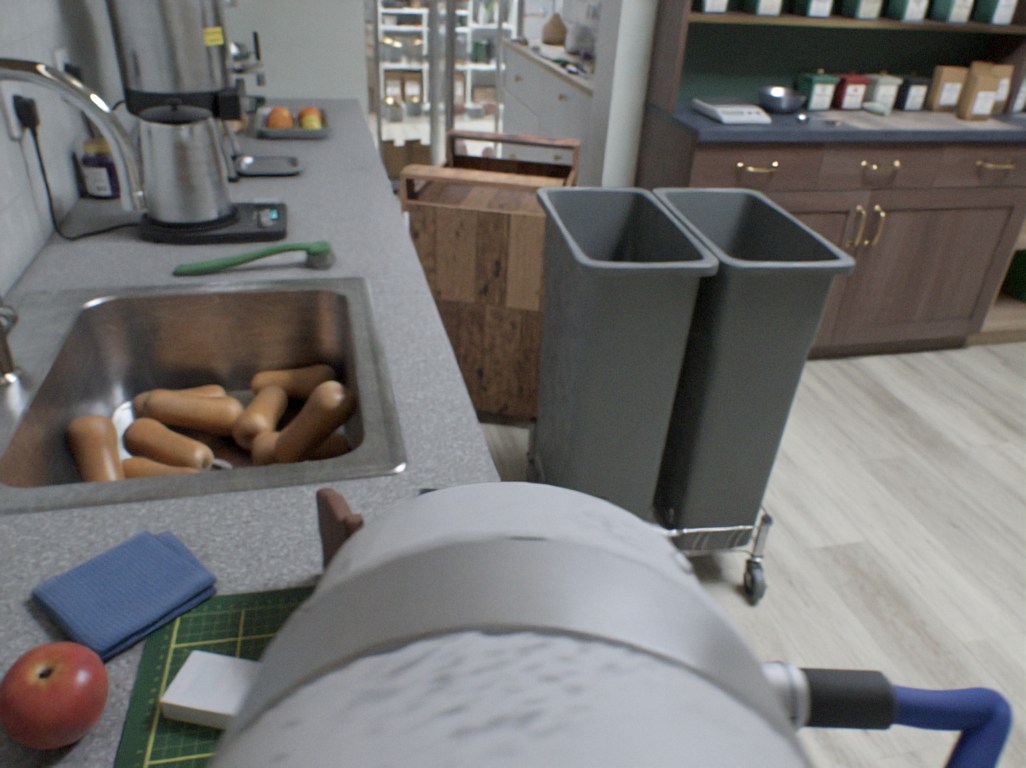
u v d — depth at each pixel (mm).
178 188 1306
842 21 2578
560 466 1775
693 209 1915
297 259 1308
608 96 2765
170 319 1174
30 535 703
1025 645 1841
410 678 72
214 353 1214
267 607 641
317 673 80
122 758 520
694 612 94
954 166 2703
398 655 76
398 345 1059
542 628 79
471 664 73
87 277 1200
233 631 618
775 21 2524
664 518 1949
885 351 3144
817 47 2808
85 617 607
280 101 2433
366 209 1556
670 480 1892
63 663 513
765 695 88
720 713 74
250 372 1242
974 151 2691
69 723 501
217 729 542
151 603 623
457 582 88
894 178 2669
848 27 2797
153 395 1084
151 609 617
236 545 706
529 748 62
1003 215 2873
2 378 912
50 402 948
